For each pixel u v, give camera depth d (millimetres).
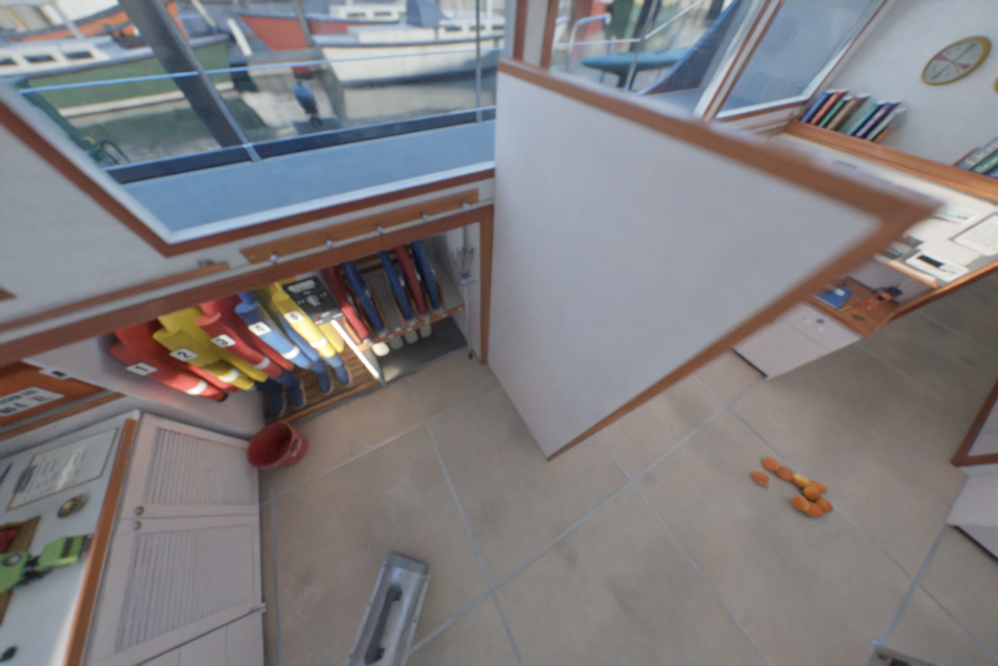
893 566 1507
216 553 1261
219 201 1047
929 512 1667
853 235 317
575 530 1618
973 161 1319
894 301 1803
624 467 1833
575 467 1831
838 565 1513
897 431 1984
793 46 1786
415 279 1552
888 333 2562
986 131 1337
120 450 1060
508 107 789
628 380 785
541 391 1448
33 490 978
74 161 521
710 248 462
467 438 1943
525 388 1673
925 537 1588
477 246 1324
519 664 1289
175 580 1055
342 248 924
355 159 1299
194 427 1430
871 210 297
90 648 774
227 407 1654
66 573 844
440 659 1296
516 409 2070
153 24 2768
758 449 1907
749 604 1418
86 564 844
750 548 1565
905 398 2148
